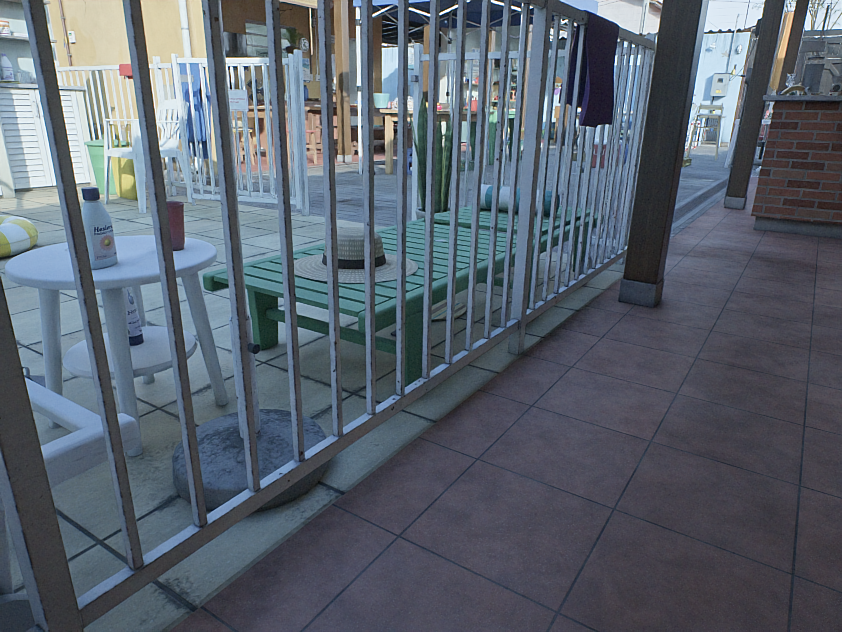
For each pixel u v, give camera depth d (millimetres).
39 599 736
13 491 682
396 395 1401
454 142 1386
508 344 1973
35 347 1943
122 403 1323
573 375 1821
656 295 2456
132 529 843
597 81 2034
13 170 5097
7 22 5120
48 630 754
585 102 1980
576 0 6413
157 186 768
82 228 698
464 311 2343
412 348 1611
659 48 2191
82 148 5533
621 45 2260
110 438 785
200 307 1487
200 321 1498
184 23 6156
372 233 1175
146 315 2256
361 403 1622
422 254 2022
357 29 6532
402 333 1346
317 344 2016
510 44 14604
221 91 819
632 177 2802
